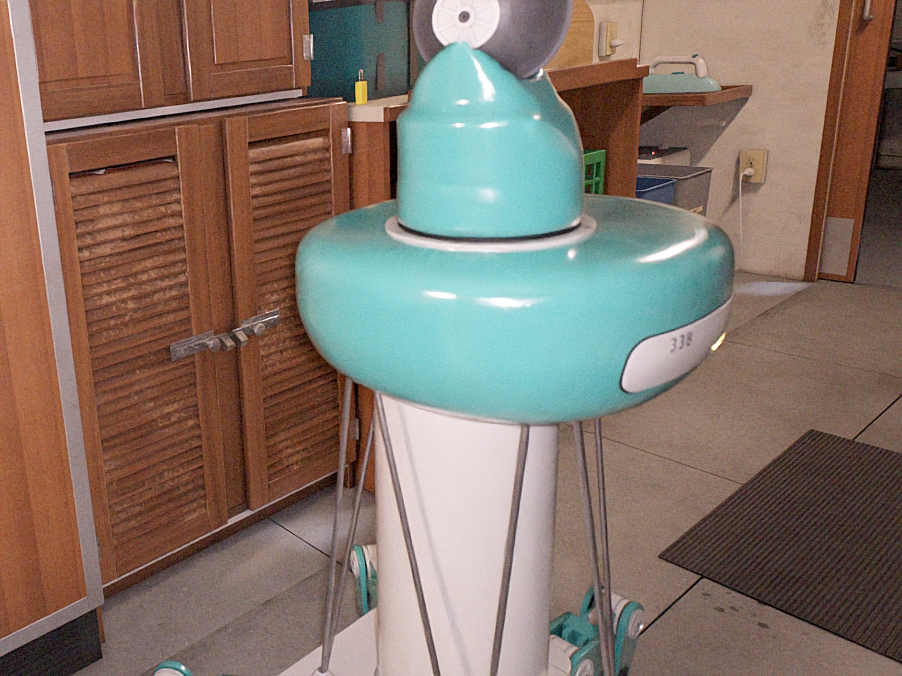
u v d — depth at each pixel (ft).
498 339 1.884
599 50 9.894
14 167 3.574
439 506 2.332
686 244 1.992
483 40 1.981
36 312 3.764
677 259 1.919
